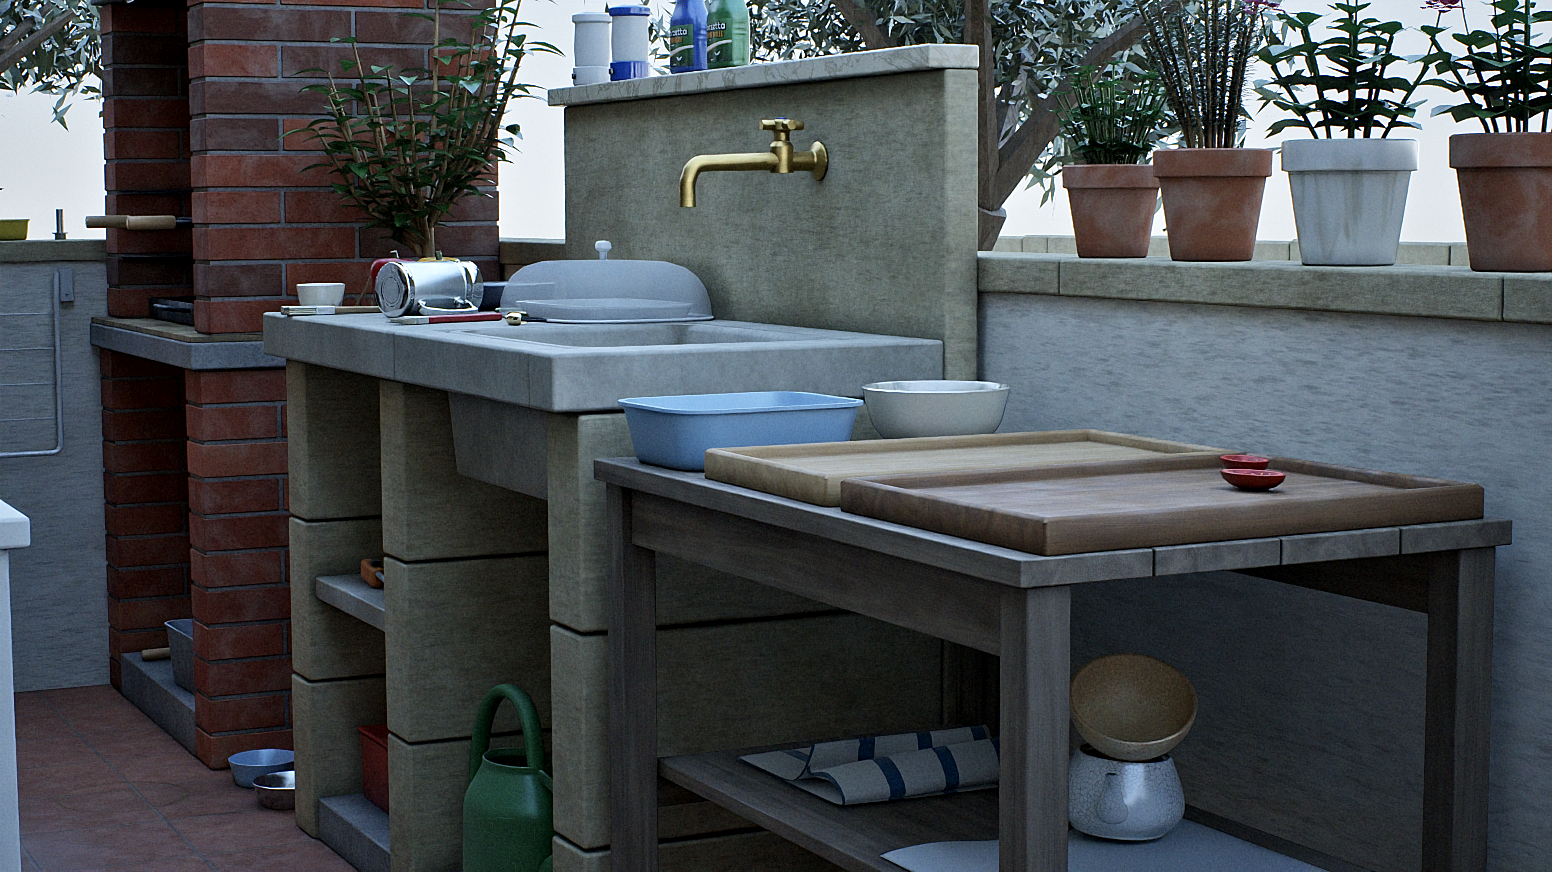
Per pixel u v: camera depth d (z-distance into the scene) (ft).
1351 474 7.879
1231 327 8.735
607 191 13.271
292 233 14.675
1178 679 8.134
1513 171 7.540
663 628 9.709
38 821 13.521
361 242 14.874
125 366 16.876
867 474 7.823
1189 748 9.081
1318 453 8.334
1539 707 7.443
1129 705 8.215
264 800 13.812
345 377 13.003
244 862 12.675
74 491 17.215
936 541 7.009
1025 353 9.967
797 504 7.855
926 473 7.783
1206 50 8.999
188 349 14.450
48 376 17.068
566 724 9.709
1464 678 7.393
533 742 10.901
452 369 10.408
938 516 7.147
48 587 17.189
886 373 10.024
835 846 8.092
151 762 14.965
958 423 9.289
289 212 14.656
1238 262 8.957
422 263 12.393
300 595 13.122
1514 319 7.410
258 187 14.569
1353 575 7.858
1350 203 8.308
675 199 12.480
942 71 10.055
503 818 10.827
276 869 12.540
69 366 17.127
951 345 10.151
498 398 9.921
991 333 10.195
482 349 10.060
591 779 9.596
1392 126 8.419
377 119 14.858
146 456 16.992
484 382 10.058
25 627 17.140
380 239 14.926
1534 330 7.389
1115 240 9.649
